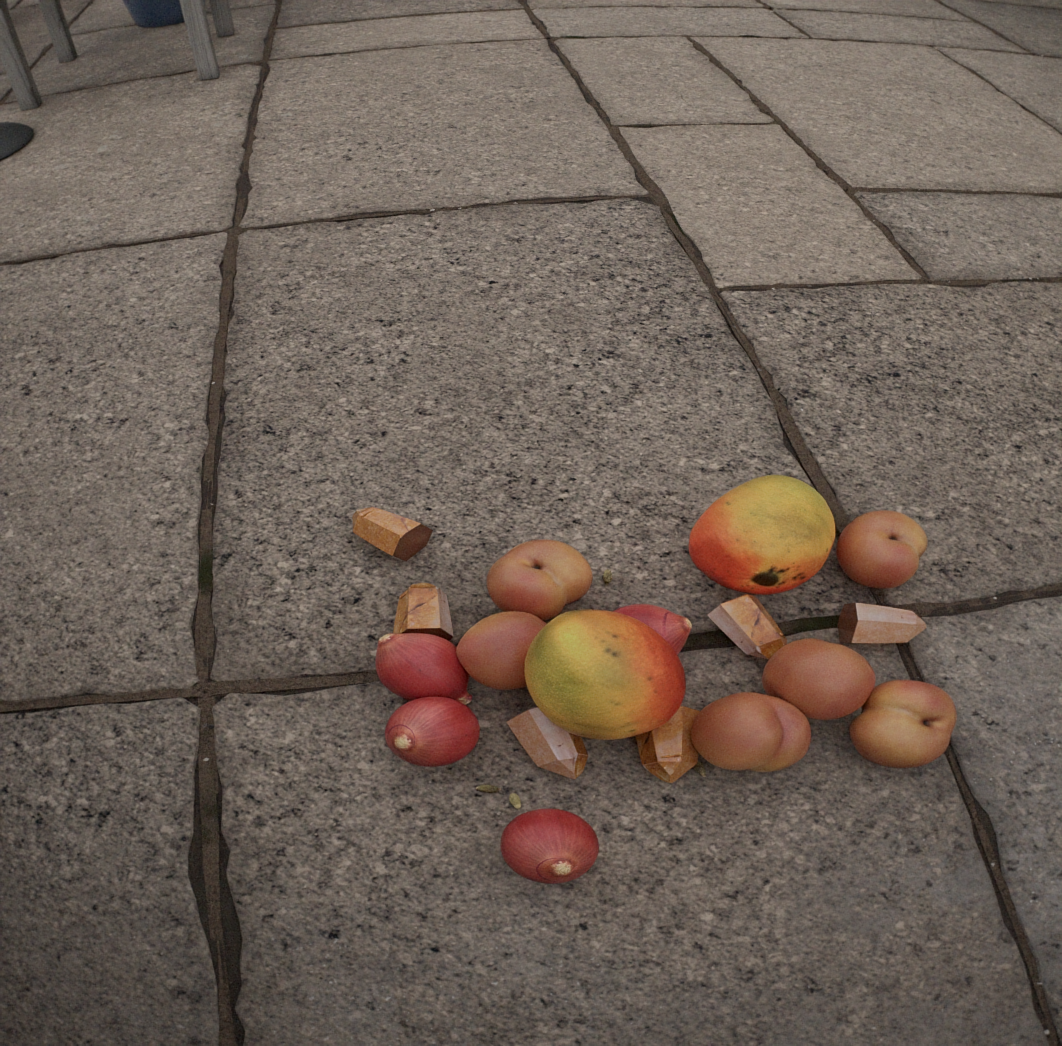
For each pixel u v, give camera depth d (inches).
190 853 28.72
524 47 72.34
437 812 29.66
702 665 33.22
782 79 67.91
